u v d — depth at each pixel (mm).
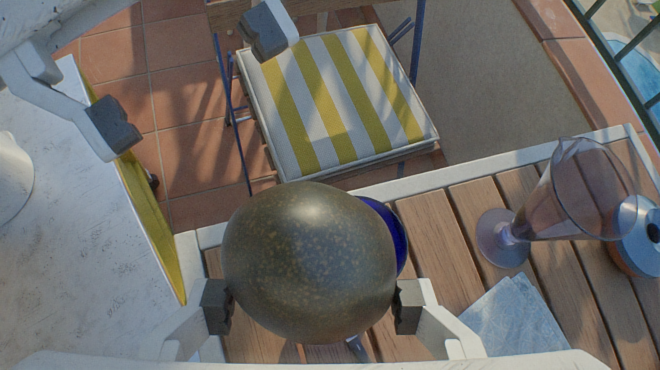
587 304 429
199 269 384
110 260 507
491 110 969
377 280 130
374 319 140
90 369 105
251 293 125
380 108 783
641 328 428
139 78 1287
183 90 1292
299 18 1485
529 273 433
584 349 408
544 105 793
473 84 1012
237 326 369
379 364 115
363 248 126
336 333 131
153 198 933
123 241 519
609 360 407
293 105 755
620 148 530
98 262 504
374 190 444
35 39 111
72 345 459
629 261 418
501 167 482
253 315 135
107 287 494
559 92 743
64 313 472
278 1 130
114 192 543
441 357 132
